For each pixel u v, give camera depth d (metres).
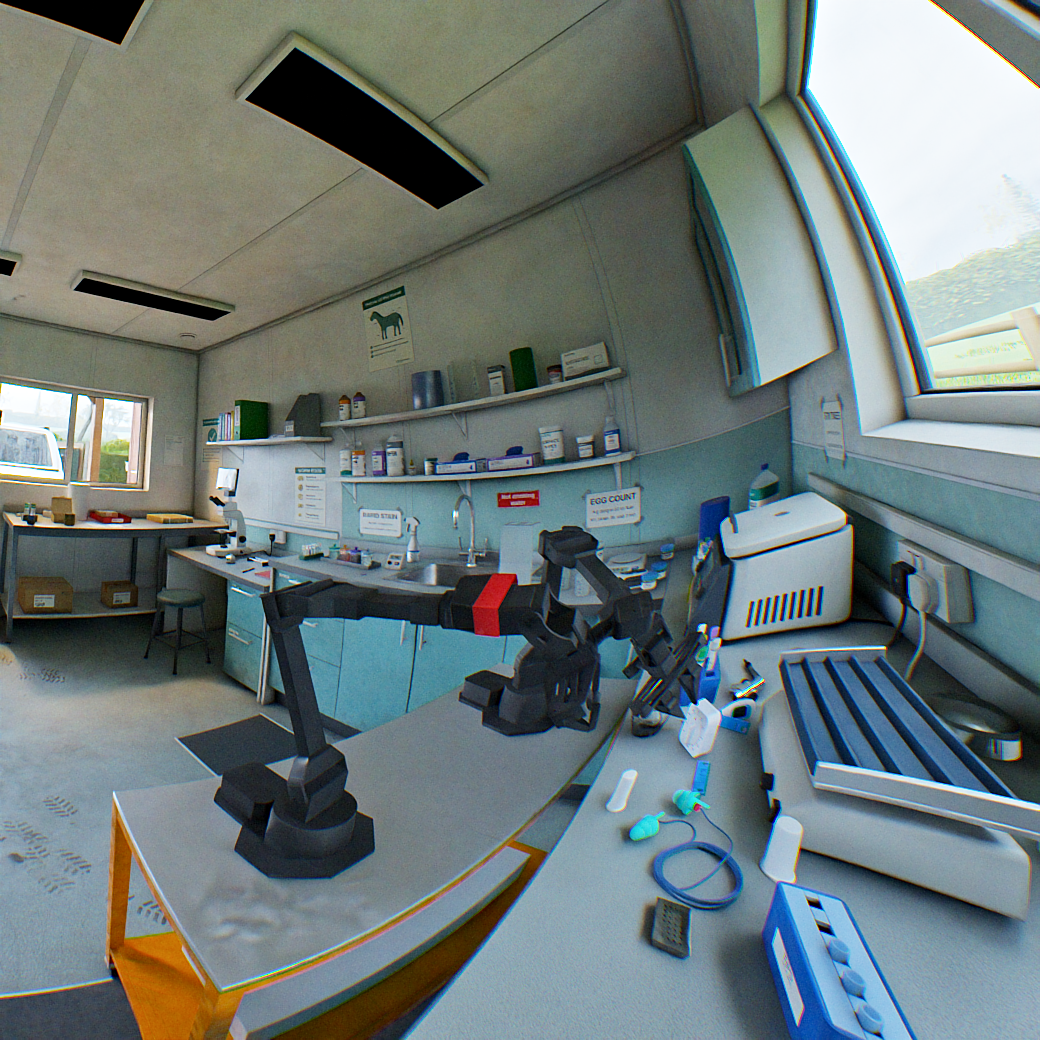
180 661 2.365
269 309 3.258
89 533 2.890
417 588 1.354
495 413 1.733
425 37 1.039
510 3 0.850
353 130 1.398
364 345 2.625
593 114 1.101
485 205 1.762
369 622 1.476
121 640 2.680
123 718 1.629
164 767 1.222
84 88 1.377
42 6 1.032
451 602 0.337
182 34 1.158
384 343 2.479
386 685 1.263
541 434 1.400
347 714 1.342
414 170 1.550
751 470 0.492
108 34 1.122
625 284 1.245
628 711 0.208
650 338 1.101
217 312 3.246
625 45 0.790
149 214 2.116
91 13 1.055
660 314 1.070
